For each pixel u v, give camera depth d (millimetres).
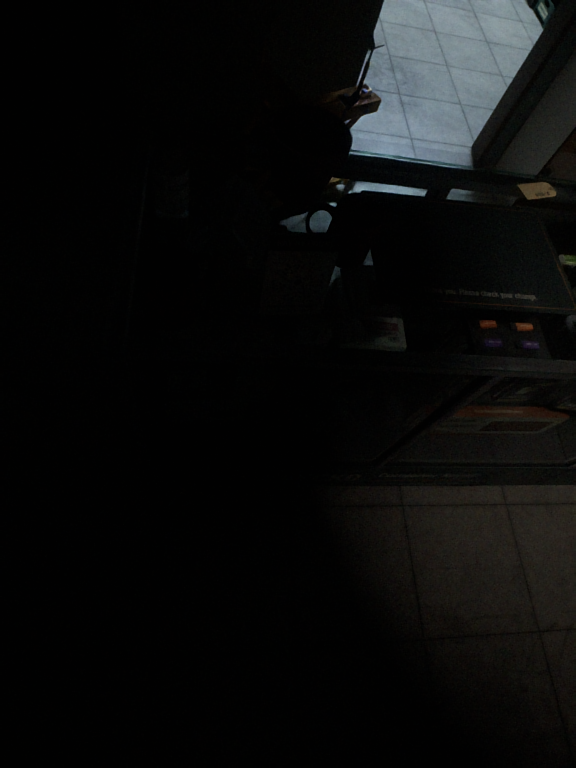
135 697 1214
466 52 3140
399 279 814
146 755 1165
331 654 1345
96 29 1916
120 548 1368
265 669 1297
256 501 1505
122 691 1215
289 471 1303
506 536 1611
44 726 1154
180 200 713
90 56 2008
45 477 1418
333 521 1522
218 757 1190
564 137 2105
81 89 2132
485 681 1388
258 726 1235
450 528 1586
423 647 1399
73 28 1909
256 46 1958
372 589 1448
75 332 1657
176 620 1311
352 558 1479
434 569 1512
